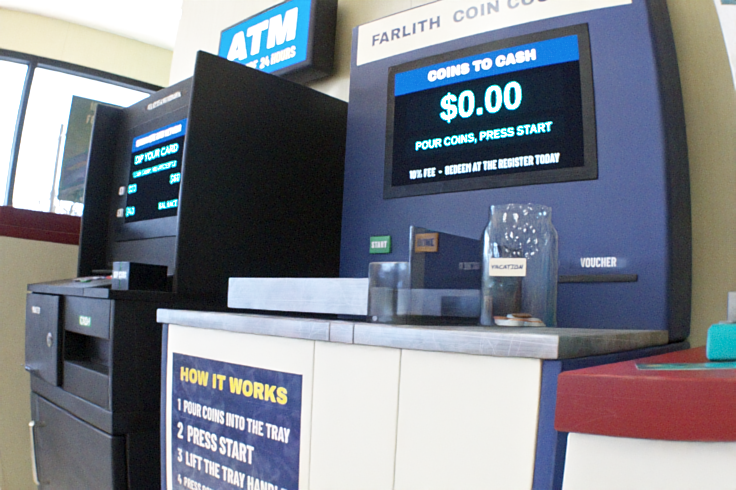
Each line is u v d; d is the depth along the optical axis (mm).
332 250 1369
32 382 1277
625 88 834
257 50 1532
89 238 1417
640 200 811
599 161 858
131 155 1395
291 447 701
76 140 3750
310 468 679
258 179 1223
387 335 612
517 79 956
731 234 851
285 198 1274
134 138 1395
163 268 1095
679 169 840
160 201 1274
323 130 1356
